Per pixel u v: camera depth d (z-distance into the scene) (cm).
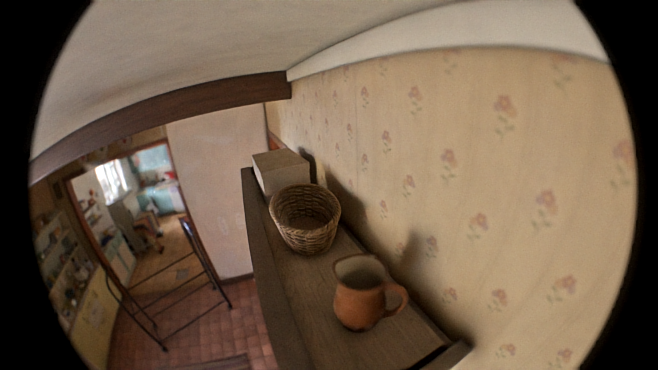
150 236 322.1
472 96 24.9
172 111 89.0
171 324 205.3
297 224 80.4
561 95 12.7
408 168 42.6
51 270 83.8
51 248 91.3
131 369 117.0
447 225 35.4
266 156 111.3
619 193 7.4
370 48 39.7
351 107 58.0
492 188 25.6
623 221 6.8
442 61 27.5
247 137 232.5
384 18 31.0
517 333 20.8
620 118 5.9
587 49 6.5
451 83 27.6
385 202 53.4
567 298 13.5
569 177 14.1
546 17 9.2
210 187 234.2
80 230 157.9
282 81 108.5
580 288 11.8
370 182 58.2
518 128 19.7
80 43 8.1
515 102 19.0
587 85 9.0
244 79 99.8
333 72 62.3
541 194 18.2
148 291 249.1
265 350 195.9
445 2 20.1
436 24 23.6
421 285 45.2
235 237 271.3
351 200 72.1
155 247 338.9
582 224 12.7
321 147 87.6
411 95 36.4
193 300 252.1
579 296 11.7
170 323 206.3
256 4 21.4
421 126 36.4
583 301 10.9
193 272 305.3
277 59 69.8
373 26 36.4
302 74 83.3
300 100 100.6
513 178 22.0
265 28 32.9
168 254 341.2
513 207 22.6
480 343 28.3
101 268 183.4
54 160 52.1
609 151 8.3
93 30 8.2
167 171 476.9
